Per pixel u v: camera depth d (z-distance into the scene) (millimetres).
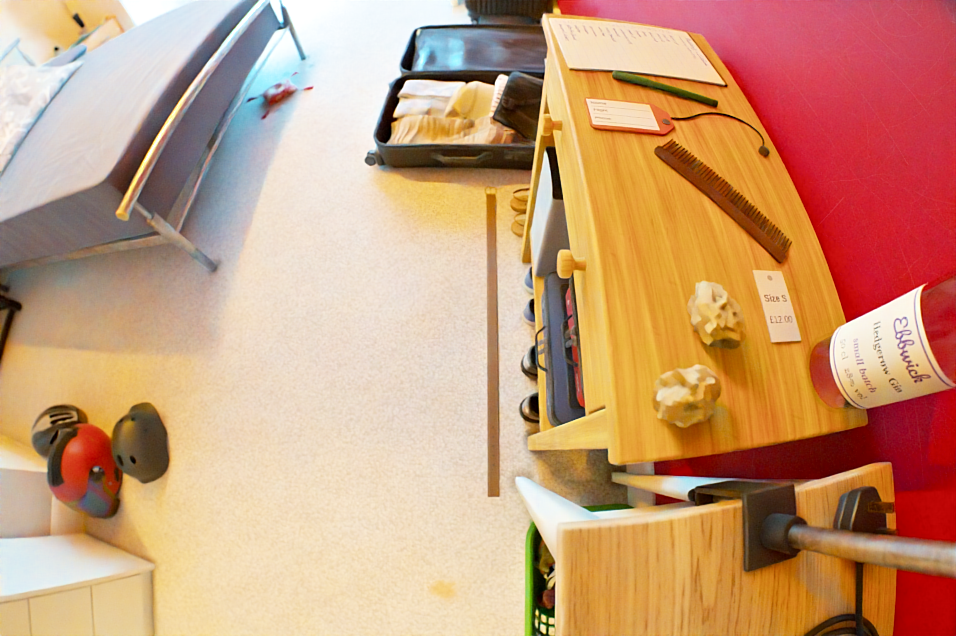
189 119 955
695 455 236
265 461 925
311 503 885
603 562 196
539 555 829
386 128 1282
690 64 400
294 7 1970
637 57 400
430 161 1215
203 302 1114
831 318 269
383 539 853
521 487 701
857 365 192
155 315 1103
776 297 276
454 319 1068
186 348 1053
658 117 354
